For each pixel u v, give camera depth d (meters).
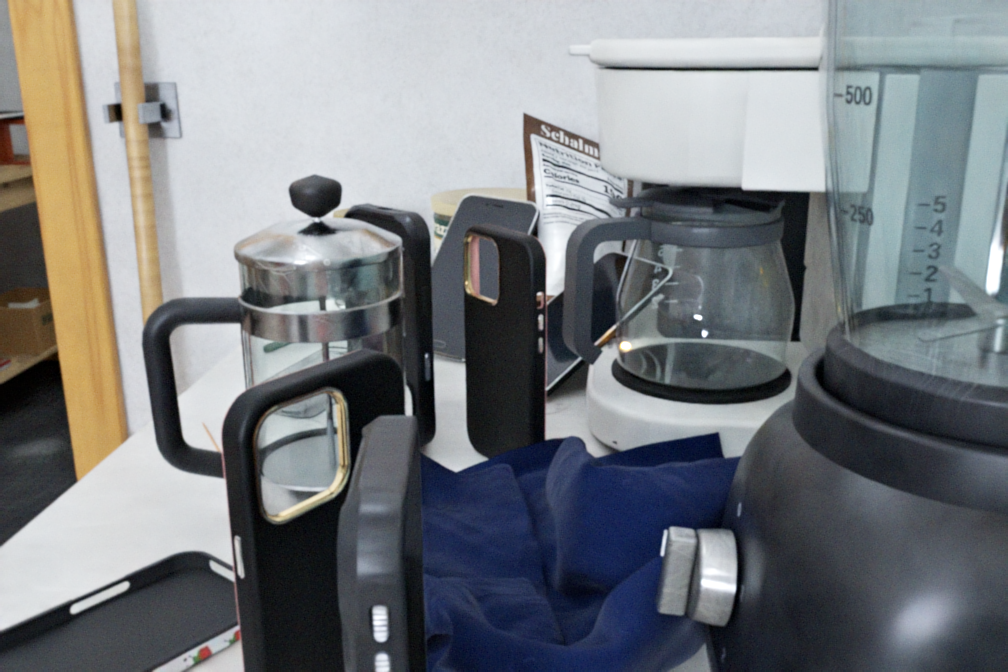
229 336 1.134
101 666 0.418
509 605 0.436
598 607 0.448
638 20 0.993
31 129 1.066
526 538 0.495
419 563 0.302
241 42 1.036
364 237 0.508
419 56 1.023
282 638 0.334
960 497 0.284
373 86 1.036
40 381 3.515
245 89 1.050
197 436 0.669
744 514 0.354
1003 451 0.279
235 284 1.115
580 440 0.529
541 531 0.505
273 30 1.029
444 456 0.634
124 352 1.152
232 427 0.307
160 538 0.531
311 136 1.058
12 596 0.476
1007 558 0.275
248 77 1.046
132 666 0.418
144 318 1.076
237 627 0.436
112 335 1.136
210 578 0.487
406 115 1.042
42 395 3.375
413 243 0.596
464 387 0.761
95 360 1.139
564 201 0.871
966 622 0.275
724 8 0.983
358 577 0.218
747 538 0.344
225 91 1.052
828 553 0.297
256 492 0.313
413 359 0.622
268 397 0.311
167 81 1.055
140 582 0.479
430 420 0.634
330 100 1.045
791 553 0.309
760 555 0.328
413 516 0.297
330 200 0.510
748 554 0.340
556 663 0.365
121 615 0.455
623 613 0.379
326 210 0.512
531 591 0.457
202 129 1.066
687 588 0.359
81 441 1.172
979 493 0.282
